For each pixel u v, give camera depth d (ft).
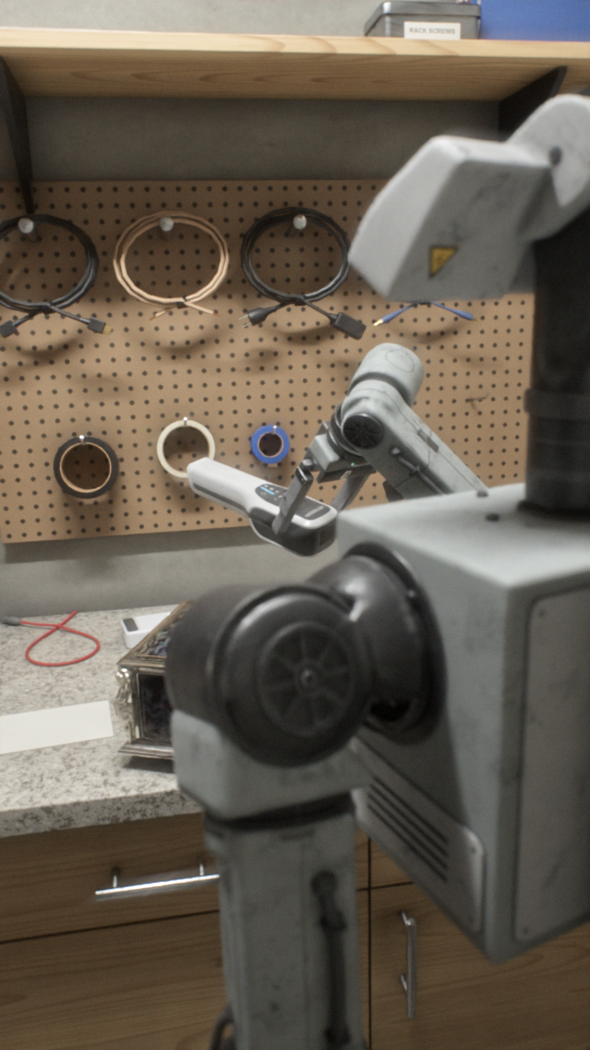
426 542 1.399
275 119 4.205
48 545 4.545
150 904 3.102
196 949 3.187
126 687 2.947
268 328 4.387
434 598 1.368
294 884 1.308
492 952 1.363
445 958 3.407
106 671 3.882
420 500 1.700
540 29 3.863
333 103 4.234
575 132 1.340
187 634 1.402
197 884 2.949
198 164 4.195
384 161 4.348
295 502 3.074
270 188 4.214
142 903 3.095
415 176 1.349
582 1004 3.600
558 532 1.436
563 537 1.404
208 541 4.696
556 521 1.507
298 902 1.312
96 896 2.893
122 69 3.583
